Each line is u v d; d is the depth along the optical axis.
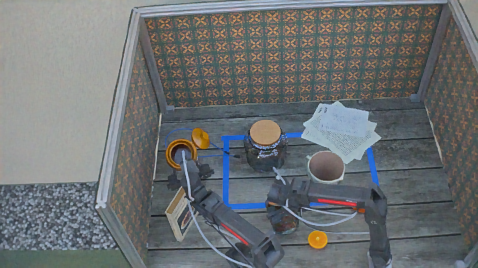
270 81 2.184
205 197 1.605
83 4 1.954
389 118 2.197
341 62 2.093
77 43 2.120
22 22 2.014
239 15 1.895
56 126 2.577
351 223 1.897
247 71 2.140
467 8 1.985
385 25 1.927
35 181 3.010
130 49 1.705
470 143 1.738
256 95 2.260
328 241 1.858
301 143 2.147
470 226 1.755
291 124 2.214
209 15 1.893
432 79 2.111
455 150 1.891
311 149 2.124
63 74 2.269
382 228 1.536
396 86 2.211
